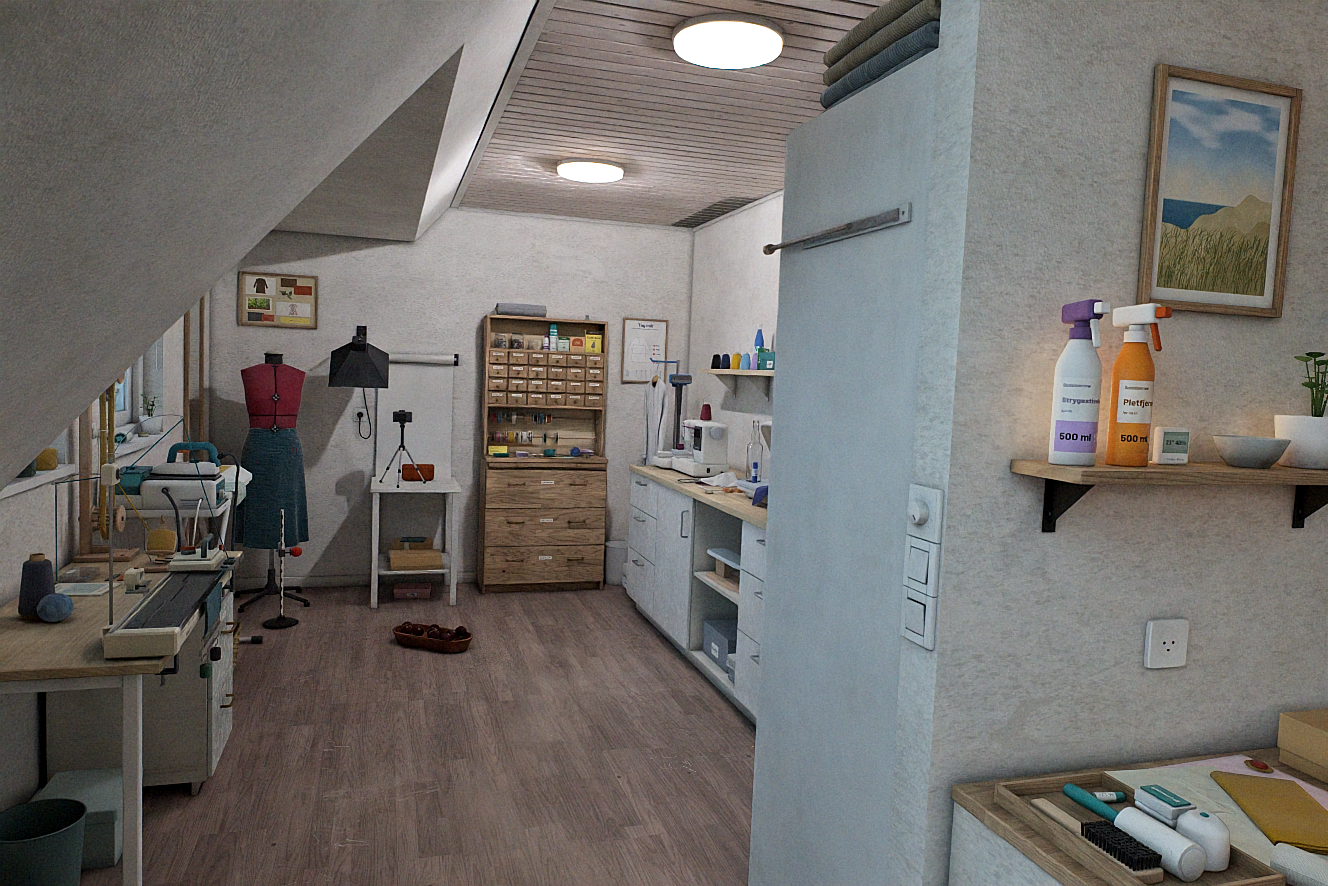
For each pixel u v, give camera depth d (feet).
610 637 16.167
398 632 15.194
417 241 18.910
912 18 5.160
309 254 18.301
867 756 5.223
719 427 16.061
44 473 9.054
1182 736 5.077
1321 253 5.093
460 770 10.620
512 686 13.481
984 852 4.345
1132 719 4.956
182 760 9.653
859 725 5.316
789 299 6.347
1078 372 4.299
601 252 20.108
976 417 4.489
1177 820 3.908
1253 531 5.112
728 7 8.186
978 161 4.372
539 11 8.363
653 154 13.824
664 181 15.739
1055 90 4.471
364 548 19.099
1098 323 4.261
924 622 4.596
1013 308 4.502
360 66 5.249
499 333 19.127
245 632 15.557
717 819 9.709
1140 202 4.684
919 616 4.616
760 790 6.668
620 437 20.594
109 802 8.421
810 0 7.959
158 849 8.662
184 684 9.597
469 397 19.498
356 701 12.628
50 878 7.401
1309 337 5.118
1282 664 5.266
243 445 18.224
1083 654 4.816
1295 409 5.131
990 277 4.446
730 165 14.332
